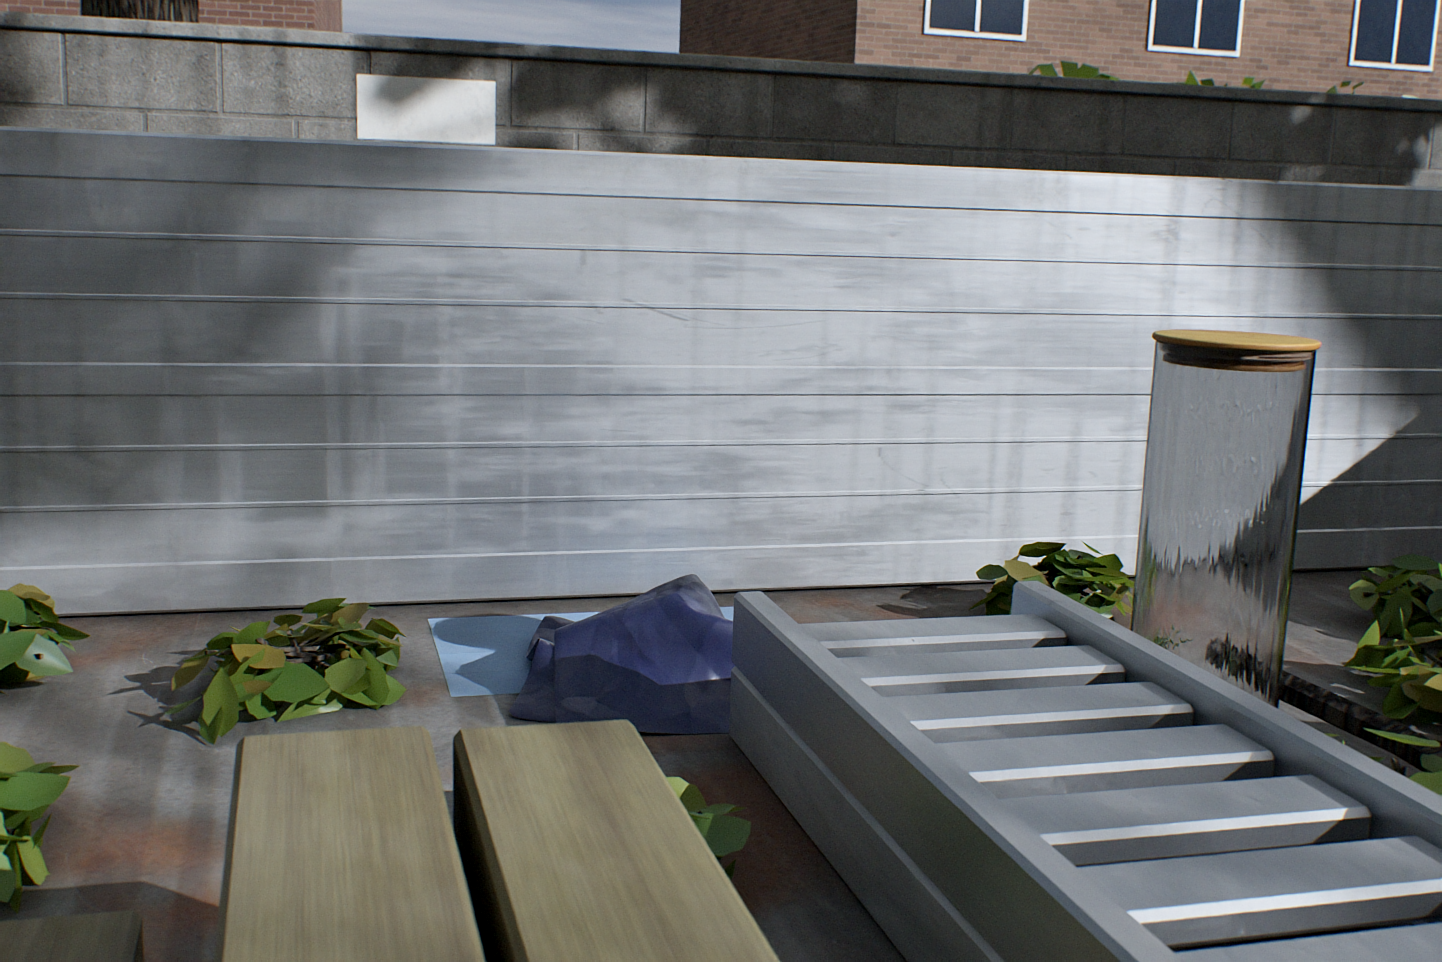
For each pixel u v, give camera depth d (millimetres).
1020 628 1002
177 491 1270
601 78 5001
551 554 1364
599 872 487
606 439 1360
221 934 441
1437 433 1599
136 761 962
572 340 1334
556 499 1356
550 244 1312
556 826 521
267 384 1271
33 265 1207
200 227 1235
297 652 1098
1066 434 1482
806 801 881
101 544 1261
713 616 1099
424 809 532
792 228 1368
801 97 5194
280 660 1042
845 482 1429
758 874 832
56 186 1201
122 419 1247
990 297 1433
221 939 438
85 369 1231
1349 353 1551
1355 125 5789
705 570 1406
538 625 1296
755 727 979
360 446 1301
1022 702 851
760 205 1356
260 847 497
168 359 1248
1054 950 590
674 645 1097
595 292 1332
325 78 4774
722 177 1340
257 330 1262
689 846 509
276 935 439
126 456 1254
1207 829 691
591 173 1309
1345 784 736
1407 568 1399
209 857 829
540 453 1346
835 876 832
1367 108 5792
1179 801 715
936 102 5325
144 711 1053
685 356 1364
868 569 1451
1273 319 1519
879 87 5261
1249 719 811
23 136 1186
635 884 479
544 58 4928
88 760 961
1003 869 632
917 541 1461
